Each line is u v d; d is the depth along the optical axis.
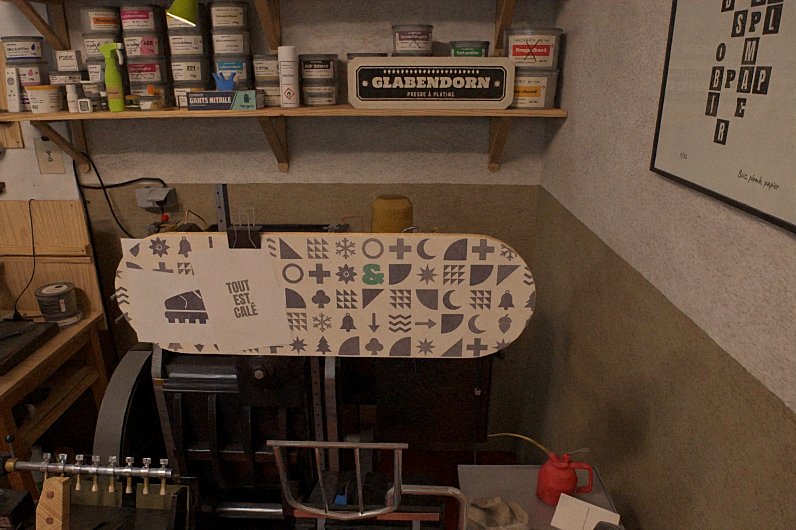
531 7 1.882
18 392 1.675
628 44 1.233
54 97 1.807
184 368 1.402
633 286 1.209
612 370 1.328
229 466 1.429
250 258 0.677
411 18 1.908
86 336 2.058
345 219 2.175
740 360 0.803
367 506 0.911
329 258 0.674
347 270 0.679
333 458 1.457
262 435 1.388
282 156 2.036
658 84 1.083
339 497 1.054
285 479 0.828
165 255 0.679
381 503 1.054
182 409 1.346
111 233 2.226
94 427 2.289
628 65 1.235
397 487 0.829
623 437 1.249
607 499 1.023
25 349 1.755
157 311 0.707
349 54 1.779
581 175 1.587
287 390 1.286
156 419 1.562
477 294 0.684
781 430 0.704
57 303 1.943
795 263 0.684
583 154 1.568
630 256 1.228
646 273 1.142
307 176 2.119
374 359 1.653
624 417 1.246
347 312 0.699
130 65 1.855
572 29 1.666
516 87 1.728
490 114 1.727
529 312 0.691
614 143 1.326
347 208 2.159
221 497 1.553
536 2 1.876
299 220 2.182
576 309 1.626
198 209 2.179
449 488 0.883
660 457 1.058
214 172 2.124
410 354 0.717
